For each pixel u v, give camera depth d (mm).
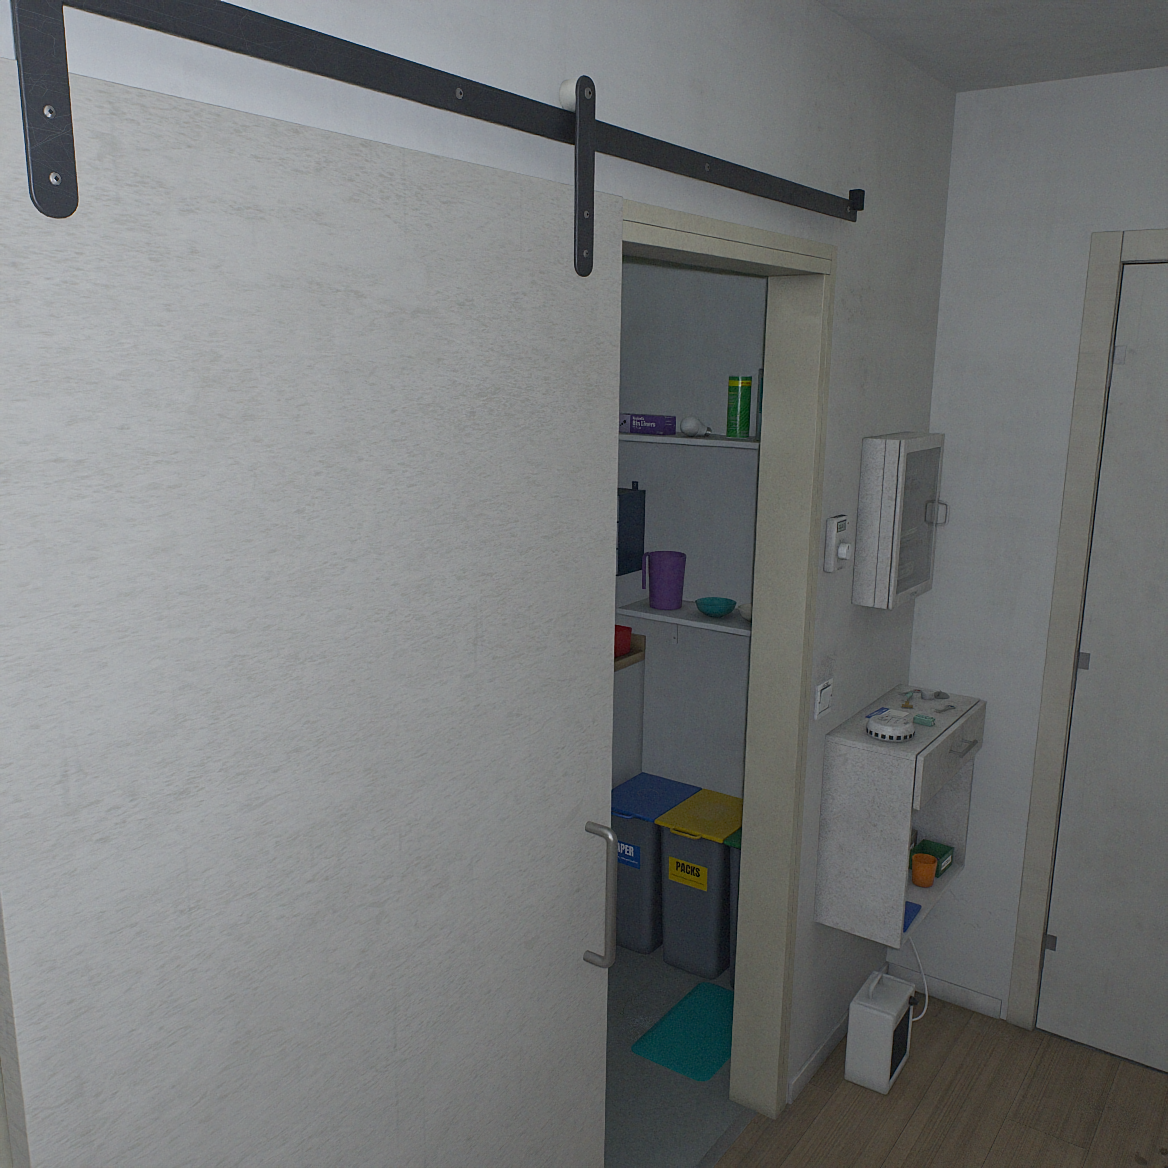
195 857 1075
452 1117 1483
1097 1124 2658
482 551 1373
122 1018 1031
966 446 2871
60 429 904
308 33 1069
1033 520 2804
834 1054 2913
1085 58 2414
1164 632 2670
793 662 2420
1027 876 2955
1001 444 2818
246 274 1032
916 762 2480
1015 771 2940
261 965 1164
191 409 1003
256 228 1034
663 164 1617
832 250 2245
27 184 856
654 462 3440
